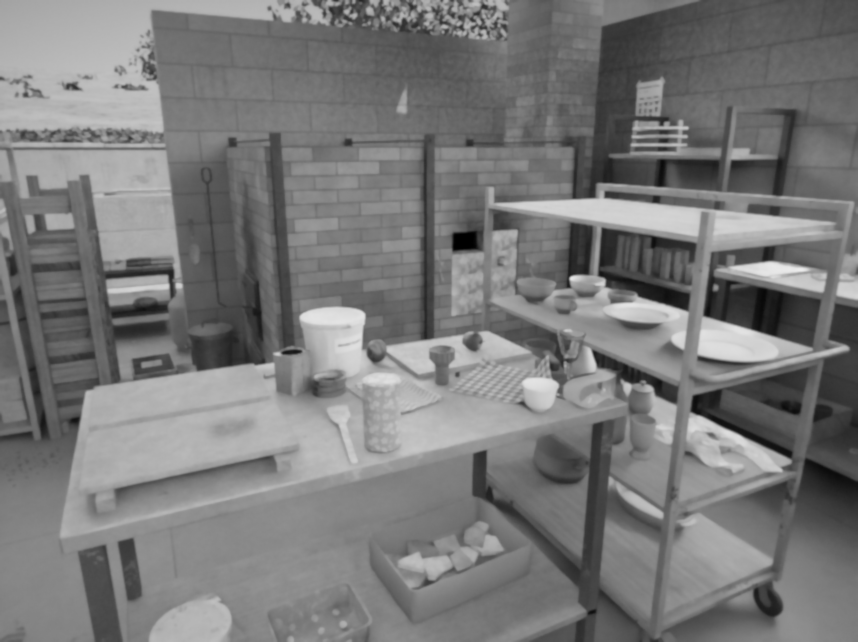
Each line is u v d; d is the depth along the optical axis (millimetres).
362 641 1577
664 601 1674
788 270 2805
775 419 2803
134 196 6439
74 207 2934
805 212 2979
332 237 3019
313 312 1733
